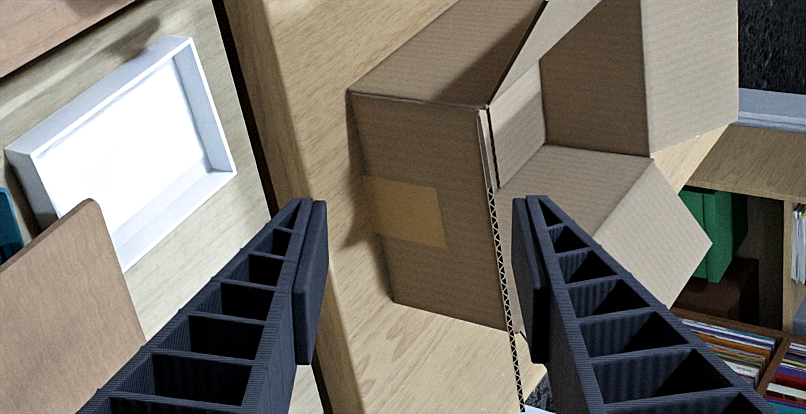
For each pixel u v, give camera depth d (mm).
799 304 3147
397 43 777
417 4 789
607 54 899
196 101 640
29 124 559
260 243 150
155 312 655
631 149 935
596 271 144
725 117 942
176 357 119
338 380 823
